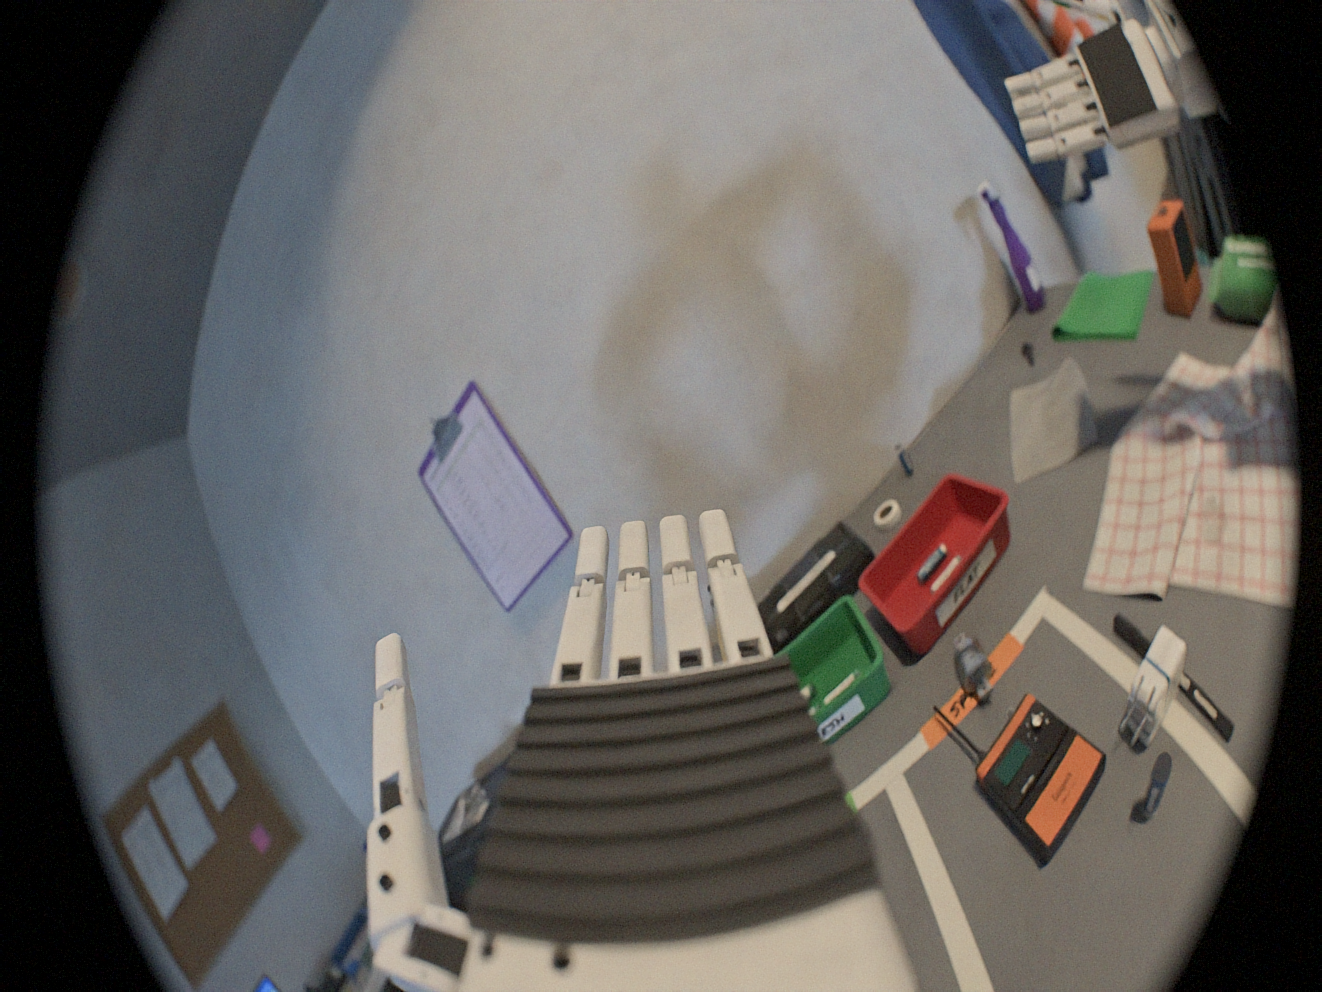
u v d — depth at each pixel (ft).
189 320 2.126
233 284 2.251
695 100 1.788
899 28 1.473
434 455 2.264
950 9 1.239
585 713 0.277
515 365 2.189
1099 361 0.876
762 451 2.157
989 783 0.556
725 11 1.622
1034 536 0.897
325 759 3.445
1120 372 0.734
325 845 2.912
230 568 3.094
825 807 0.187
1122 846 0.197
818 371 2.040
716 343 2.068
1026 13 1.070
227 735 2.246
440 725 2.853
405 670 0.402
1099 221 1.420
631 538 0.558
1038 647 0.689
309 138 1.899
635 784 0.218
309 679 3.112
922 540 1.342
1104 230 1.422
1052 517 0.855
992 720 0.705
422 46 1.739
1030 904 0.324
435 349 2.212
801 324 2.000
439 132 1.906
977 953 0.351
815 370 2.040
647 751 0.242
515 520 2.286
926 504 1.325
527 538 2.301
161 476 2.166
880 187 1.776
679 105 1.803
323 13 1.526
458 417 2.195
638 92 1.802
